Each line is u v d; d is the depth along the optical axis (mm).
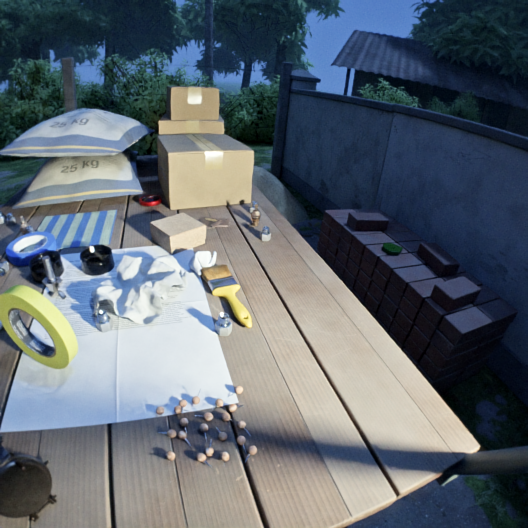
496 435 1048
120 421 325
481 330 1067
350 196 2486
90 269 554
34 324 433
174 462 294
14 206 752
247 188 920
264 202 965
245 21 11277
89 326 450
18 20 8146
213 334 470
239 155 858
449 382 1235
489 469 268
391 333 1394
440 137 1565
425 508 821
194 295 546
